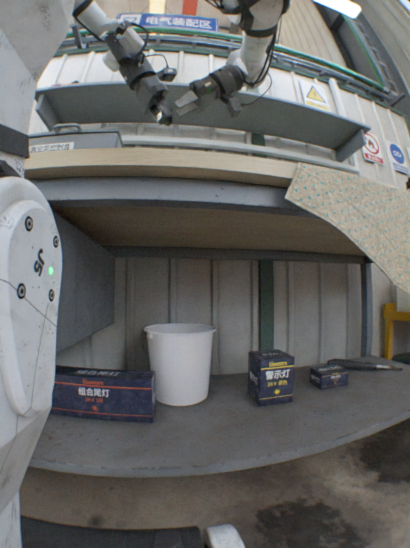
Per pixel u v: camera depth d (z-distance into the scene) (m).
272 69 1.435
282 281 1.294
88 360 1.097
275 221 0.703
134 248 1.077
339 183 0.432
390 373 0.877
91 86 0.906
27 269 0.119
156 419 0.648
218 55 1.359
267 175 0.419
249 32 0.369
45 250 0.141
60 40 0.138
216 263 1.231
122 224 0.734
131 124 1.239
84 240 0.640
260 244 1.043
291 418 0.632
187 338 0.750
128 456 0.459
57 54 1.183
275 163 0.422
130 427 0.591
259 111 1.133
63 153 0.364
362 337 1.254
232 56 0.532
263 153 1.310
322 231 0.793
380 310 1.392
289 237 0.900
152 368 0.794
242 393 0.848
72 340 0.549
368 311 1.233
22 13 0.084
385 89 1.482
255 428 0.594
